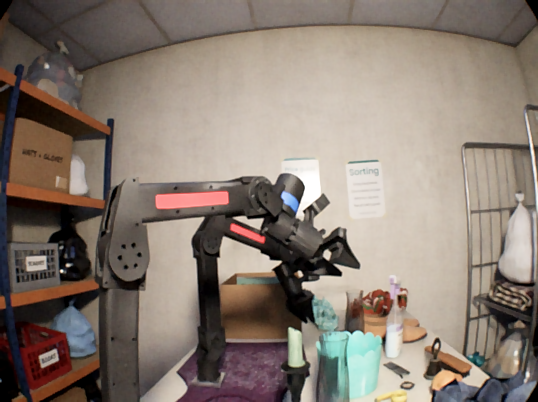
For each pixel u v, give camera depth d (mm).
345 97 1760
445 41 1710
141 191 390
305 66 1803
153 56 1936
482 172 1623
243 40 1864
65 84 1388
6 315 875
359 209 1700
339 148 1742
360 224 1696
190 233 1803
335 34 1798
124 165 1892
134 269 358
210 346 804
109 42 1745
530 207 1553
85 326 1529
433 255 1629
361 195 1705
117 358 337
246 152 1801
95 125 1657
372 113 1734
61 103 1324
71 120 1577
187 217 439
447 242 1624
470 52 1682
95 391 1514
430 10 1517
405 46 1740
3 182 935
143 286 378
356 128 1739
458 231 1619
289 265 1004
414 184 1675
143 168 1873
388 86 1735
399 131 1708
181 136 1858
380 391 711
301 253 585
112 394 323
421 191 1667
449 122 1673
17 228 1410
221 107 1842
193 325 1759
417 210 1662
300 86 1796
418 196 1667
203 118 1850
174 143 1860
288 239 587
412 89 1716
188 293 1777
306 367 533
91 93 1981
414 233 1654
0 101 1091
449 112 1677
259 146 1795
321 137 1758
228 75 1855
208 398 711
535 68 1433
